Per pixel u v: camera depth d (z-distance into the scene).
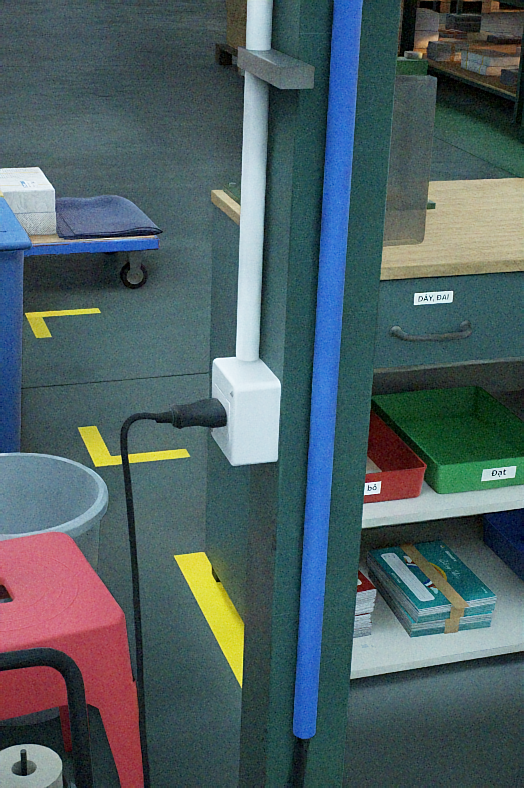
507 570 2.780
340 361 1.062
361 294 1.045
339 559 1.137
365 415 1.090
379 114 0.991
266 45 0.996
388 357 2.159
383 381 2.788
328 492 1.077
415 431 2.665
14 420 3.144
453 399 2.735
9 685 1.759
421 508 2.354
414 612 2.514
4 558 1.954
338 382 1.069
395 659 2.453
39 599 1.851
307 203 1.000
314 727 1.170
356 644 2.495
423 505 2.365
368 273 1.040
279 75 0.926
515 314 2.206
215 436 1.118
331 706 1.198
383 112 0.992
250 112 1.014
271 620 1.142
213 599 2.734
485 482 2.423
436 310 2.154
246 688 1.239
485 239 2.265
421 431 2.667
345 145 0.964
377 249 1.034
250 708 1.232
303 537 1.117
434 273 2.120
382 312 2.124
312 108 0.973
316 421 1.051
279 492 1.092
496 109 8.376
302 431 1.076
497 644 2.514
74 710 1.546
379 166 1.008
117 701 1.844
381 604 2.633
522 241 2.262
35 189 4.469
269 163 1.039
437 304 2.151
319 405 1.044
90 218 4.716
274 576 1.124
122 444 1.068
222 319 2.540
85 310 4.415
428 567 2.640
